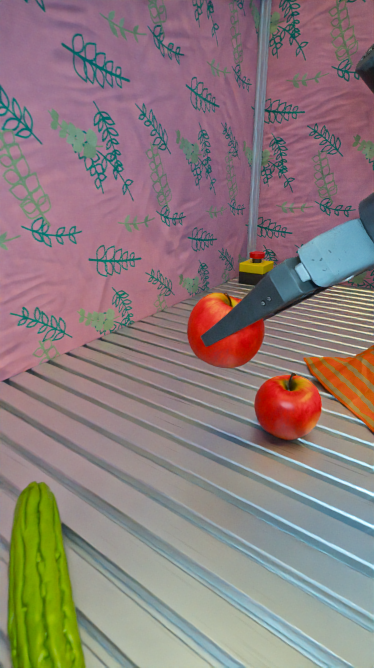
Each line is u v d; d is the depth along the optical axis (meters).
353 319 0.697
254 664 0.203
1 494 0.317
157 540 0.278
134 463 0.349
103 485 0.325
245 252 1.027
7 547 0.277
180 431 0.393
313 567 0.253
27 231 0.481
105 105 0.537
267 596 0.236
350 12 0.738
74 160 0.515
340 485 0.327
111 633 0.218
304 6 0.779
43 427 0.410
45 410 0.433
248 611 0.239
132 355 0.566
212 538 0.275
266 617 0.230
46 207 0.495
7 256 0.466
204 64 0.700
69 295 0.560
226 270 0.958
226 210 0.890
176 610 0.229
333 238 0.192
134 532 0.294
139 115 0.594
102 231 0.585
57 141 0.487
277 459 0.360
